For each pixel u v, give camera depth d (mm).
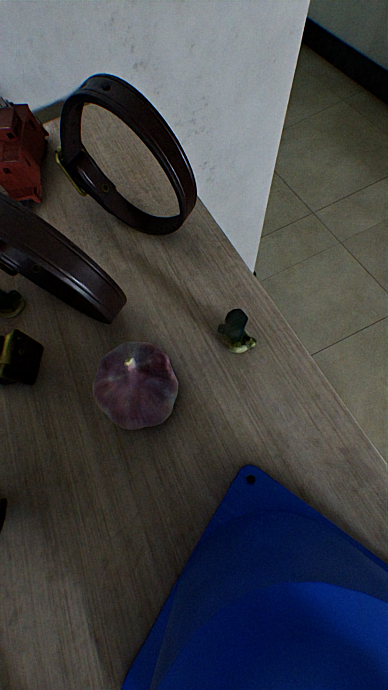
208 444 167
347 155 1324
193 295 207
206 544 137
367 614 77
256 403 172
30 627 146
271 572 88
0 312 214
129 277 220
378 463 153
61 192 268
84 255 131
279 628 78
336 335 1006
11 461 178
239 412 172
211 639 79
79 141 198
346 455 156
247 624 79
